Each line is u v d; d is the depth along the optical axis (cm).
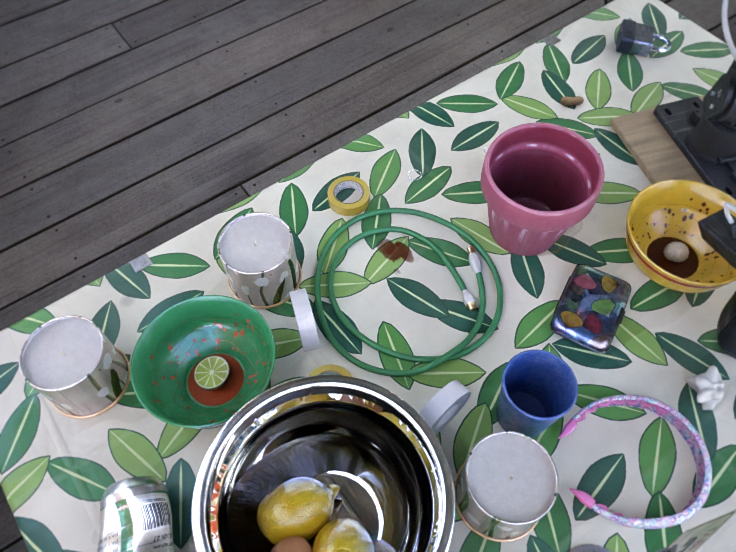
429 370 75.1
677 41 104.7
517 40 216.7
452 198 88.3
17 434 71.5
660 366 75.2
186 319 73.9
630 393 73.5
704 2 226.5
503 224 77.8
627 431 71.2
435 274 82.0
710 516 66.4
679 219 83.5
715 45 104.1
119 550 61.4
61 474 69.2
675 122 92.4
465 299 78.7
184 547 65.3
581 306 77.1
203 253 83.9
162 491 64.0
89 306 80.0
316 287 80.1
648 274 77.1
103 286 81.4
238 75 208.8
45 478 69.0
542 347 76.6
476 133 94.5
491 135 94.3
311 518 61.2
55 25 222.9
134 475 69.1
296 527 60.7
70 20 224.3
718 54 103.0
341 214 86.8
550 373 67.9
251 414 59.7
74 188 185.2
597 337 74.9
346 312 79.2
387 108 200.7
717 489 67.8
